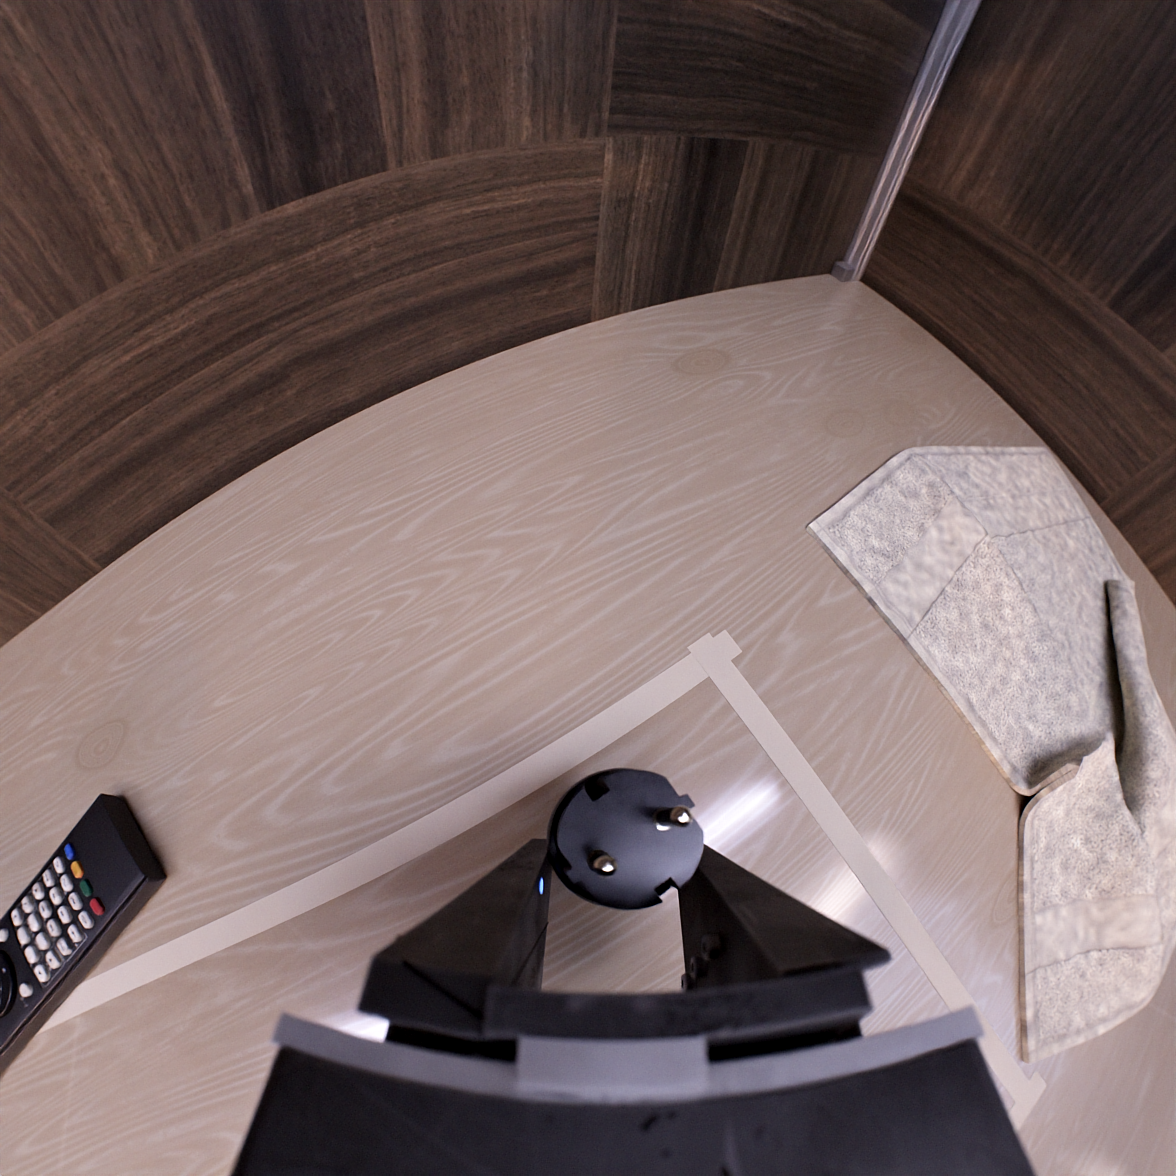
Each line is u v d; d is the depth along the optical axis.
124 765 0.166
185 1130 0.093
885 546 0.246
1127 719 0.185
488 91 0.151
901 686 0.213
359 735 0.190
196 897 0.145
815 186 0.301
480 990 0.052
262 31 0.086
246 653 0.201
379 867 0.165
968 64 0.195
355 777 0.181
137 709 0.180
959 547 0.245
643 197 0.251
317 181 0.148
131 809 0.157
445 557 0.231
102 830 0.132
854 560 0.240
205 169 0.114
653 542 0.241
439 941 0.063
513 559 0.233
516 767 0.189
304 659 0.203
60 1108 0.083
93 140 0.080
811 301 0.379
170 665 0.193
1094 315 0.233
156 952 0.128
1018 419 0.342
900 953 0.152
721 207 0.285
